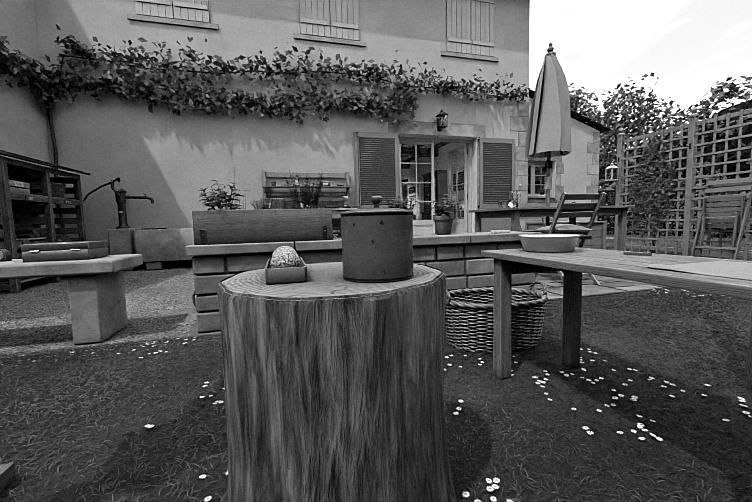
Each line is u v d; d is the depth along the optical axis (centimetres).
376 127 637.5
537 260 112.3
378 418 55.8
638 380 133.0
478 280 253.0
